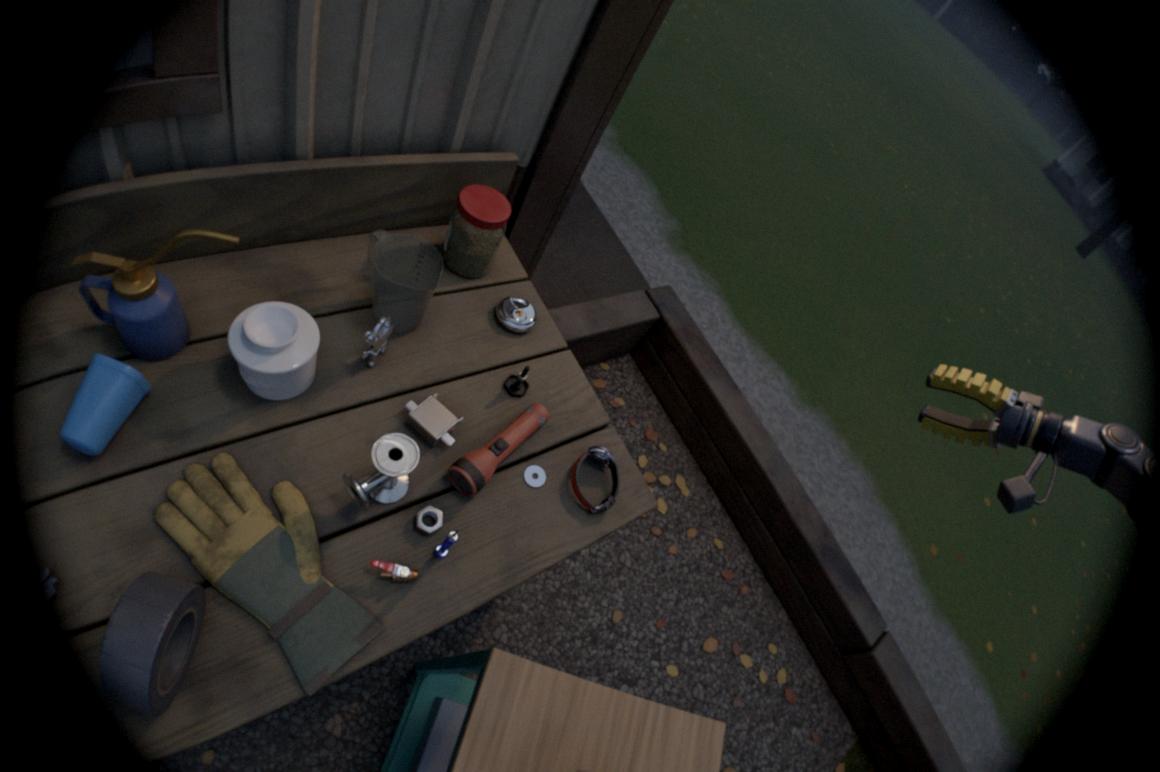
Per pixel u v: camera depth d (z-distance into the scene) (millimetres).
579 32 692
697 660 1579
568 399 798
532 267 1168
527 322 809
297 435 602
